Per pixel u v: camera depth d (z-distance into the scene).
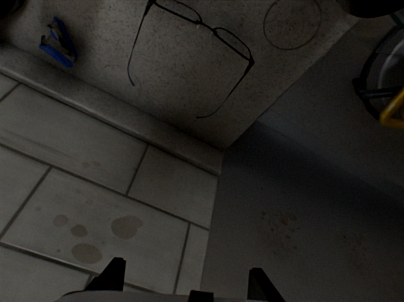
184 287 0.318
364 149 0.455
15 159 0.305
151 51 0.345
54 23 0.337
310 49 0.306
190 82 0.371
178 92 0.388
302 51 0.309
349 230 0.538
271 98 0.366
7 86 0.350
